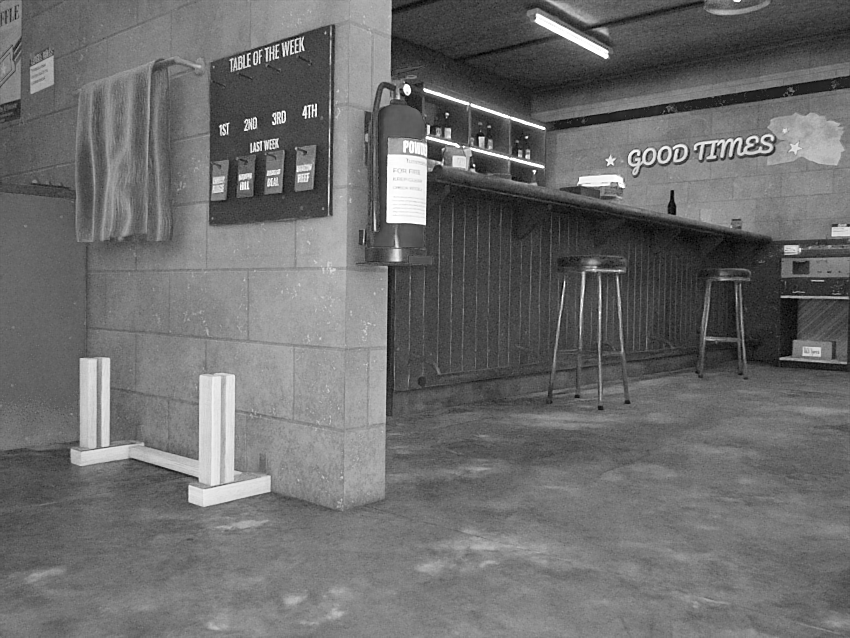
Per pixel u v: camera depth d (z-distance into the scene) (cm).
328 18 194.7
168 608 133.0
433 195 339.8
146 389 253.1
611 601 139.0
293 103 201.5
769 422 342.0
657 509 199.5
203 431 199.3
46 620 127.5
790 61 655.9
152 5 248.6
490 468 243.5
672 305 572.6
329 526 180.8
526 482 226.1
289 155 202.8
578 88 787.3
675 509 199.8
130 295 259.2
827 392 455.2
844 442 296.9
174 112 240.8
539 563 158.1
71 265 274.5
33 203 264.0
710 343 633.6
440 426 318.9
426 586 144.8
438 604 136.5
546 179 812.8
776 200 664.2
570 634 125.2
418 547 166.9
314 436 199.5
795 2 571.9
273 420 210.4
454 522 185.5
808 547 170.9
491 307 396.9
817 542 174.5
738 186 684.8
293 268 204.4
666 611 134.9
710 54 697.4
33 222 264.2
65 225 272.5
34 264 264.8
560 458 260.0
